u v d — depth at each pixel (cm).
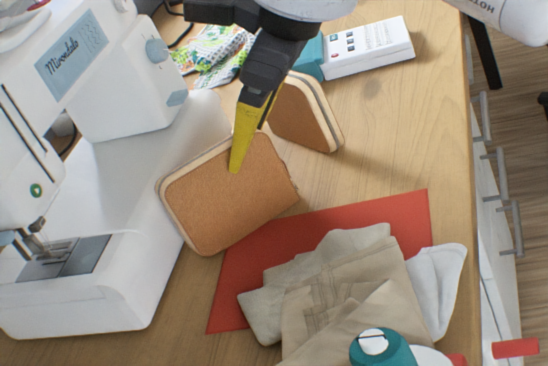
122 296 64.6
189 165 70.9
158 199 74.9
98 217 74.0
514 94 223.1
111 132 87.0
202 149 86.3
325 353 55.0
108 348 67.6
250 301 65.0
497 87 227.2
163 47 84.8
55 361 68.1
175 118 88.3
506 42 253.4
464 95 87.3
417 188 74.6
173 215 71.0
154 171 78.6
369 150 83.3
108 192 77.8
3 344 72.8
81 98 84.4
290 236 74.0
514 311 134.5
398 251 60.7
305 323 59.9
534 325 145.9
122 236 70.1
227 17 62.9
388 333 47.4
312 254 66.8
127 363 65.1
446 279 60.0
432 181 74.8
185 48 128.4
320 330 58.7
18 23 73.1
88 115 85.8
